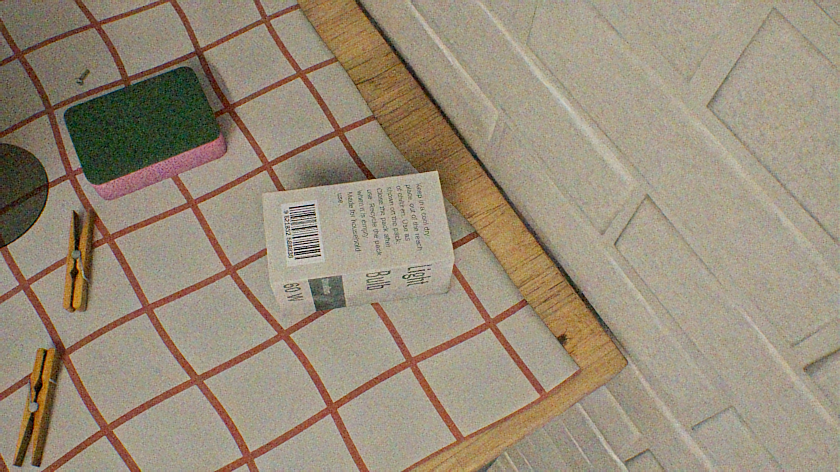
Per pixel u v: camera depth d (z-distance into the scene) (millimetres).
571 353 509
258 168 557
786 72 280
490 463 1008
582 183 455
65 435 476
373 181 486
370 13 635
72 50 594
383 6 594
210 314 511
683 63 327
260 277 523
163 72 589
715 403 453
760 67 290
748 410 421
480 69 498
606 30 361
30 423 470
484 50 480
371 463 474
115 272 521
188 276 521
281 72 592
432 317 515
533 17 413
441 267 477
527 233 544
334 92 586
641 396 533
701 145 342
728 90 311
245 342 504
